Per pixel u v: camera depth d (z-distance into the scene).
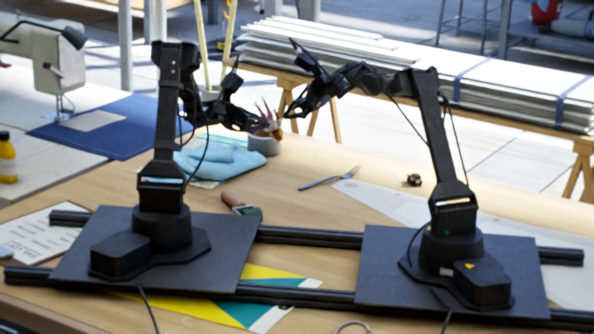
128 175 2.946
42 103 3.463
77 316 2.254
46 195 2.809
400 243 2.515
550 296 2.390
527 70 4.152
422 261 2.391
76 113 3.375
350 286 2.406
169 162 2.413
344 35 4.481
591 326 2.248
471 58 4.283
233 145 3.030
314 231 2.582
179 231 2.407
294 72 4.475
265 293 2.305
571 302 2.371
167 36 7.283
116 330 2.207
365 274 2.369
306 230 2.584
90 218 2.590
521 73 4.112
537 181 5.155
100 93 3.571
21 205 2.748
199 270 2.363
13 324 2.448
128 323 2.233
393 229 2.583
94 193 2.829
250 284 2.324
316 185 2.921
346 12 8.026
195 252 2.421
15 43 3.210
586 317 2.243
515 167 5.309
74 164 3.006
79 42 3.070
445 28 7.685
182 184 2.409
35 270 2.356
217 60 6.801
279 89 6.319
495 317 2.267
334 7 8.154
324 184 2.929
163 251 2.409
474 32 7.606
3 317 2.323
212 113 2.764
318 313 2.292
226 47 4.808
